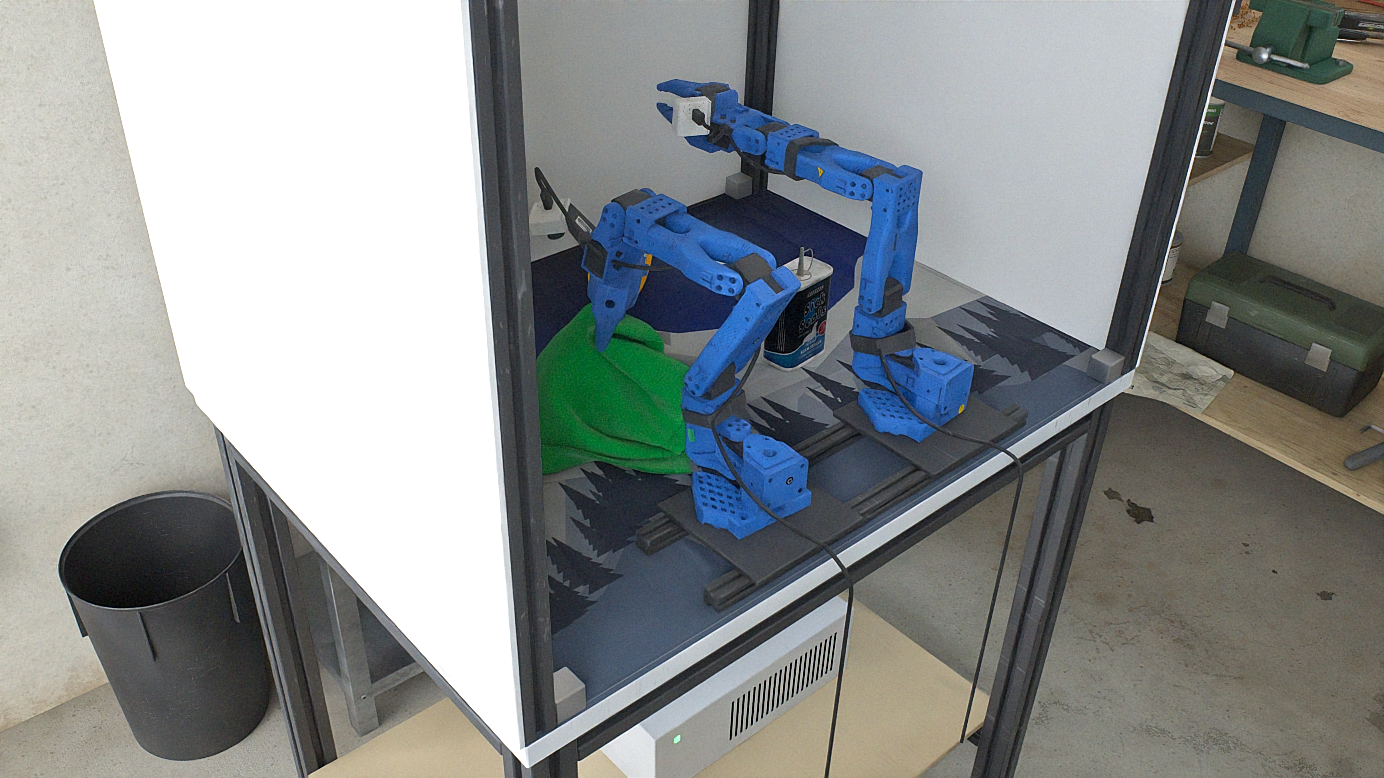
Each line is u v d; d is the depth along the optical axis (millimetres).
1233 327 2612
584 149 1557
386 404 884
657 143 1637
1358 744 2016
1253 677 2139
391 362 848
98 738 1968
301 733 1599
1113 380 1380
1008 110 1413
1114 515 2505
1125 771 1964
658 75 1585
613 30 1503
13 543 1843
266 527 1427
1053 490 1498
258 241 974
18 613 1900
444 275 735
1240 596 2311
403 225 755
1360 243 2758
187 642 1792
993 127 1437
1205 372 2644
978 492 1293
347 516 1047
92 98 1633
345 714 2026
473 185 669
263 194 927
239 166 946
